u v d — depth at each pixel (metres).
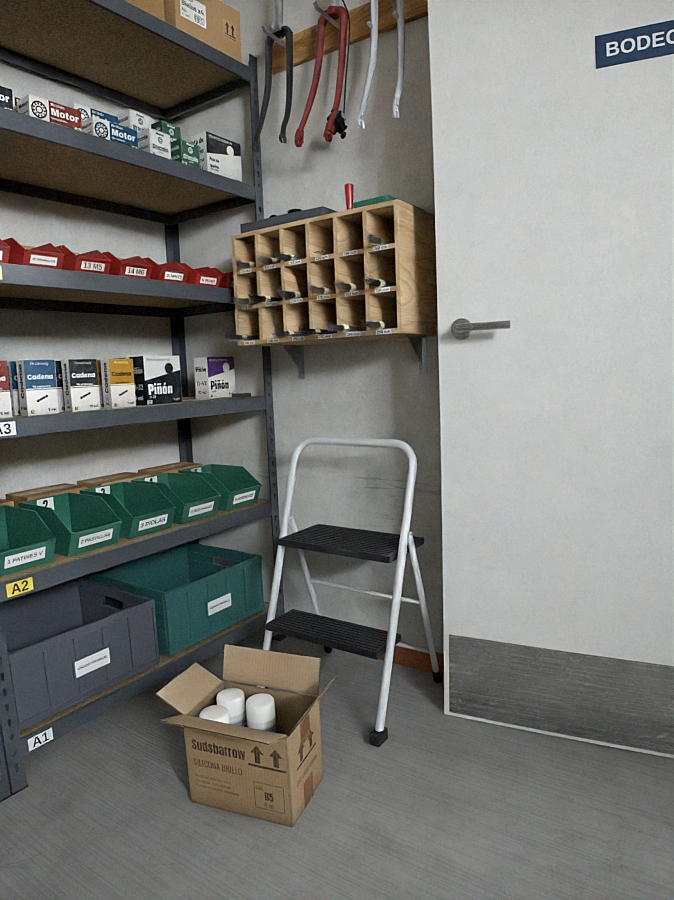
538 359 1.386
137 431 2.153
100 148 1.470
